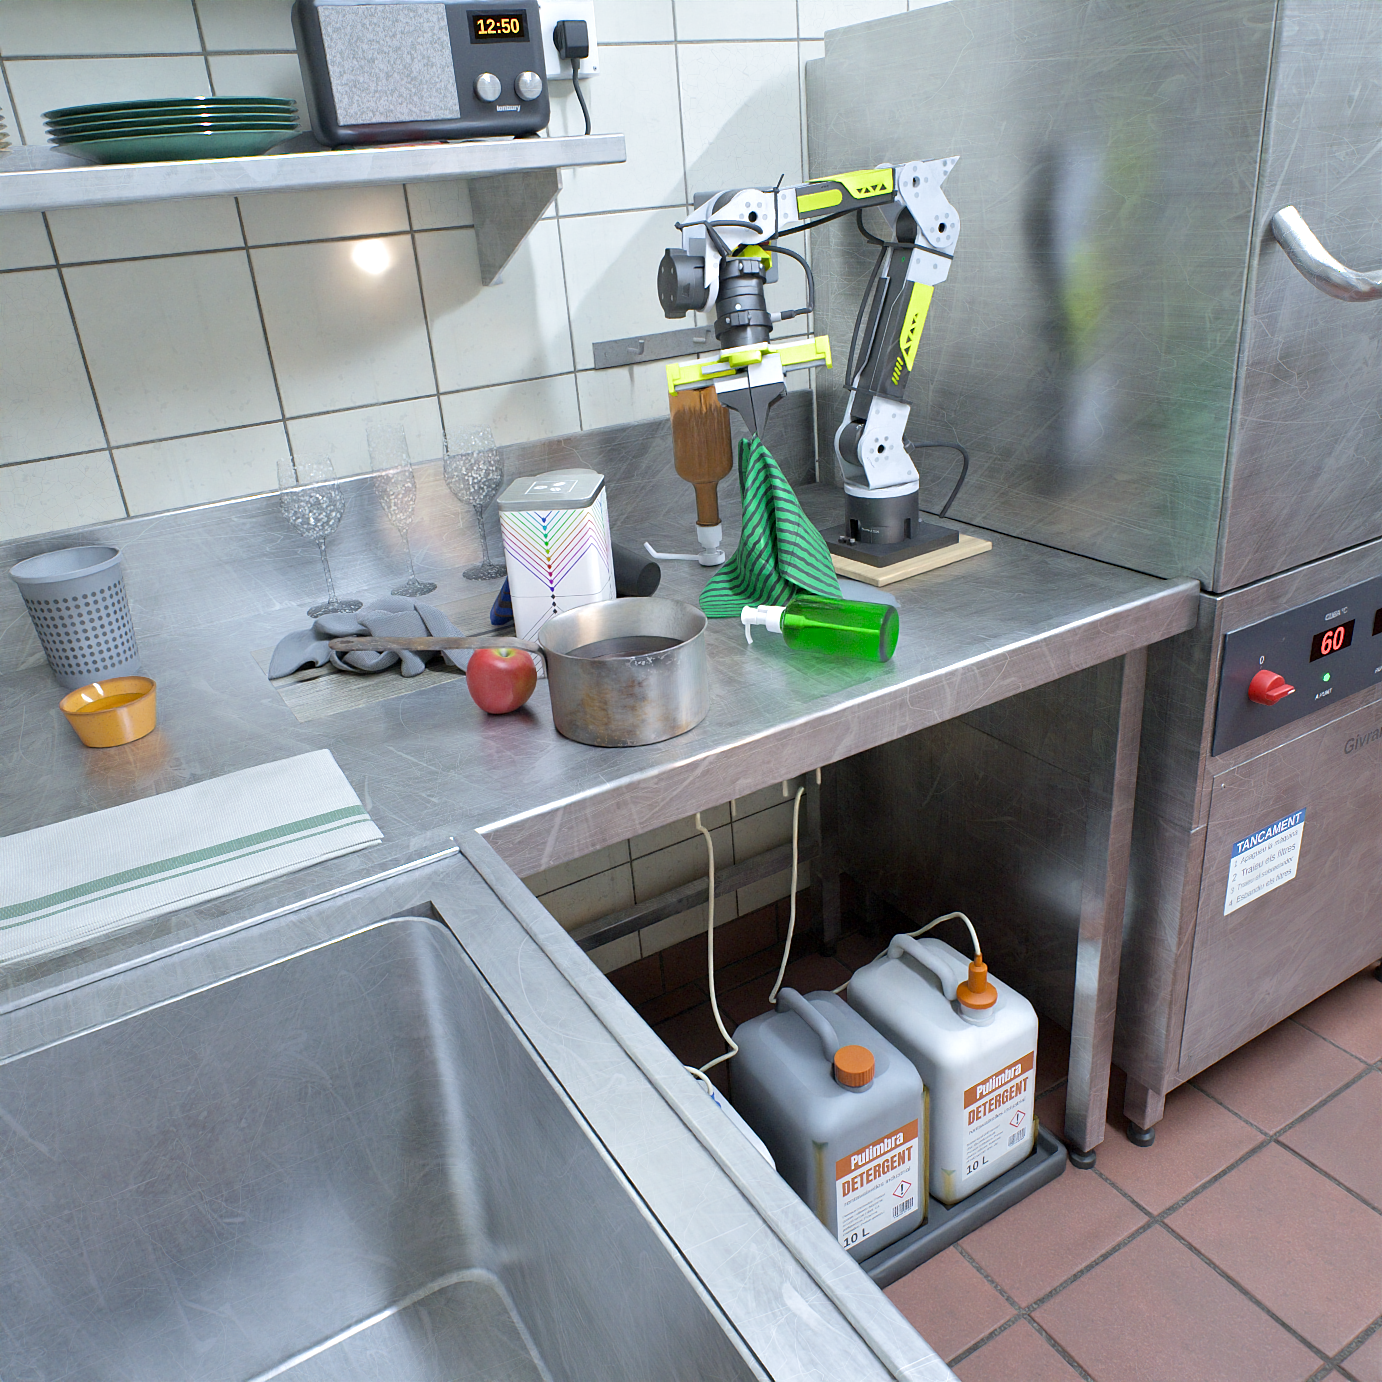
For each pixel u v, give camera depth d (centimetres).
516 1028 67.9
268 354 140.9
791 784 208.2
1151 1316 144.3
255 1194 79.9
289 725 115.0
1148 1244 153.7
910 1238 155.9
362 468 151.0
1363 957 176.5
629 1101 61.7
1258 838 148.5
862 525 145.9
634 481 169.8
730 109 161.8
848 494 146.3
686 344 168.9
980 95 138.0
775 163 168.1
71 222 126.3
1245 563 128.9
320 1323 85.9
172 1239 77.7
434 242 146.7
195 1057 74.8
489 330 153.9
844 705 106.7
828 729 106.4
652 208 160.6
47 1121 71.0
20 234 124.3
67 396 131.2
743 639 126.8
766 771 104.1
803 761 106.1
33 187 98.9
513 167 119.2
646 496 171.6
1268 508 127.9
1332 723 149.3
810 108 166.7
